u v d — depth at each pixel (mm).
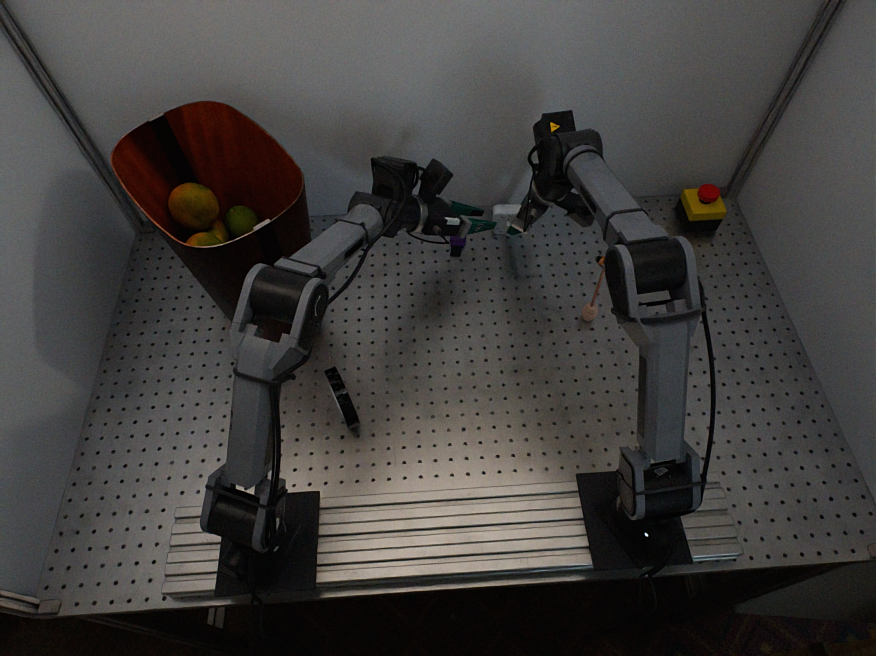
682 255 656
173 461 963
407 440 974
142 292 1146
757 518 896
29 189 900
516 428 981
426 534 860
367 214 859
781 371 1028
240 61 942
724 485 924
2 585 794
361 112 1036
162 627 1130
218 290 881
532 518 863
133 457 967
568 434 974
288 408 1009
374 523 863
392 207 890
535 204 1000
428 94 1013
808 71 994
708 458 710
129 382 1044
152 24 884
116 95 979
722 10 920
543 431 977
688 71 1006
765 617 1625
